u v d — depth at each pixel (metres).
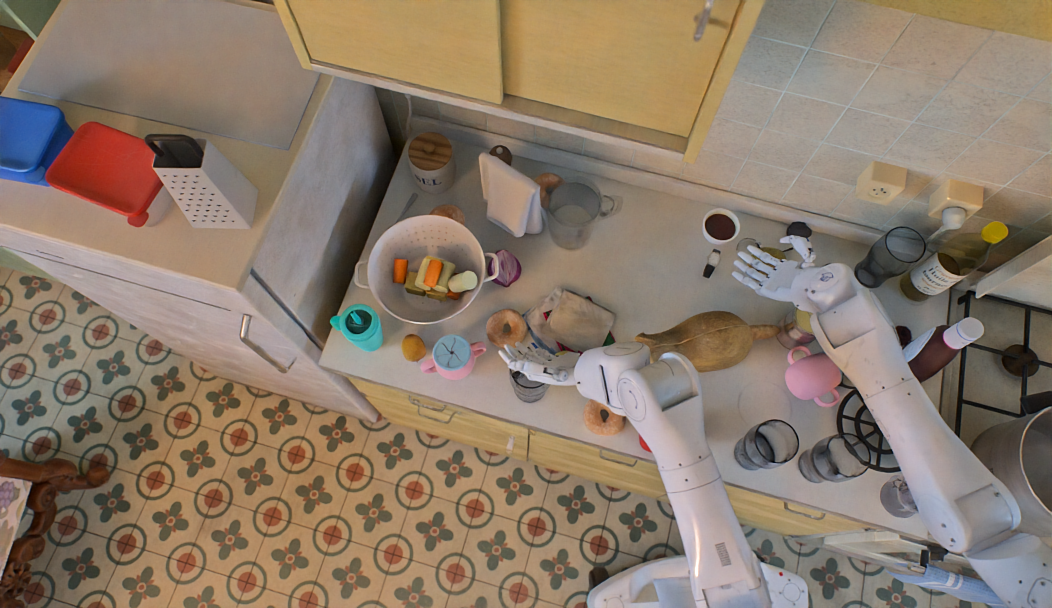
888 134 1.249
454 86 1.007
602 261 1.549
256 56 1.283
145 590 2.132
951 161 1.268
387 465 2.262
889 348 1.033
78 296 2.449
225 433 2.293
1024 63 1.036
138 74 1.268
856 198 1.448
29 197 1.189
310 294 1.449
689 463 0.982
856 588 2.148
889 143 1.270
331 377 1.714
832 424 1.431
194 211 1.124
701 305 1.516
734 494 1.670
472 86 0.995
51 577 2.143
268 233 1.198
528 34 0.894
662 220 1.583
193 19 1.310
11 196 1.190
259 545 2.177
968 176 1.292
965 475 0.965
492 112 1.033
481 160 1.374
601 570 2.028
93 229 1.170
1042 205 1.310
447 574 2.153
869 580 2.156
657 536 2.195
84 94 1.253
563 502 2.228
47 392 2.334
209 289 1.191
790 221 1.567
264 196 1.193
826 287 1.114
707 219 1.541
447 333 1.491
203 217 1.141
